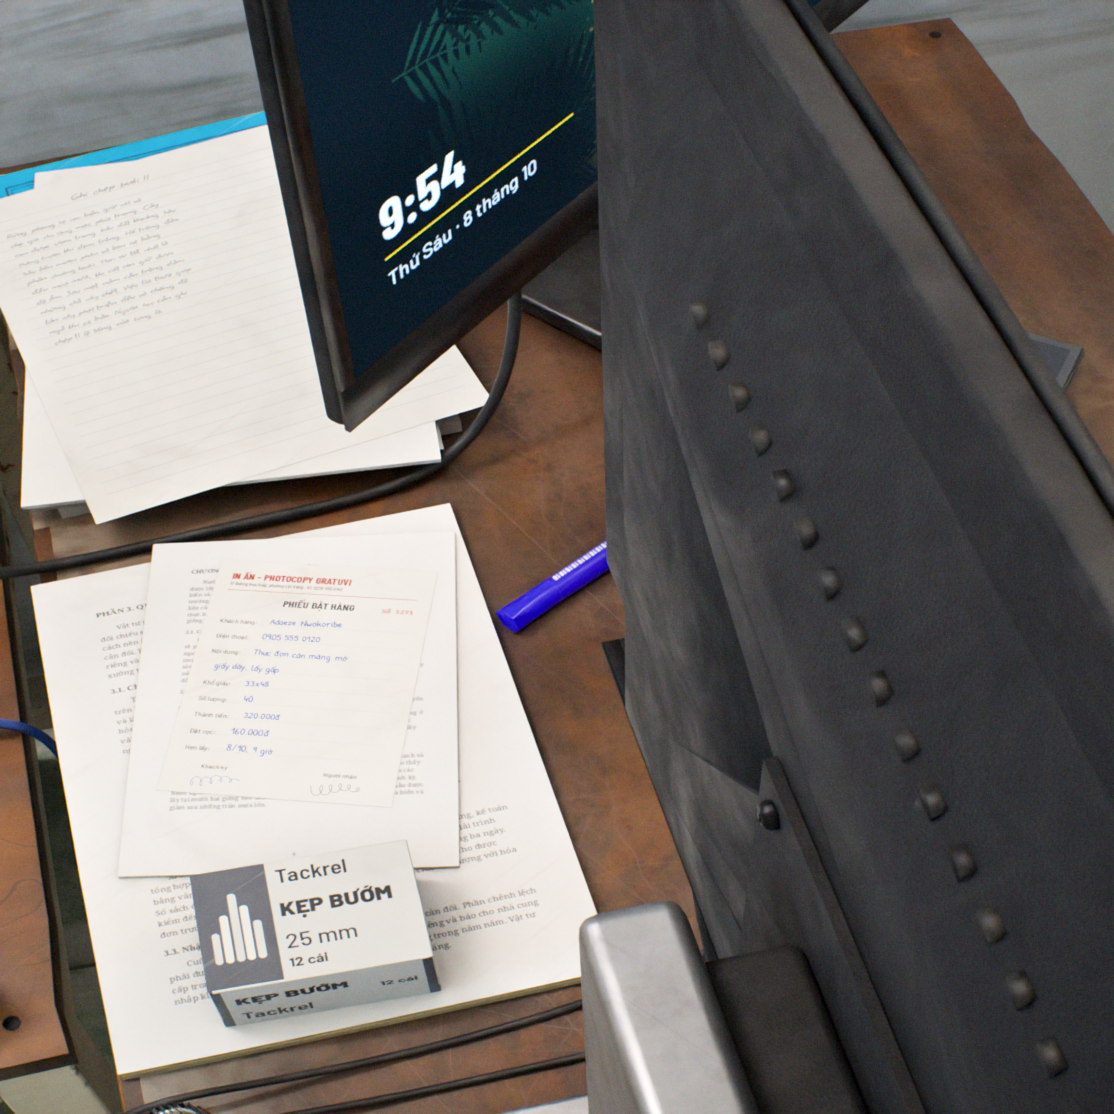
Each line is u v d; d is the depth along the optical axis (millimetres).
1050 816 321
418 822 872
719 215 426
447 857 859
